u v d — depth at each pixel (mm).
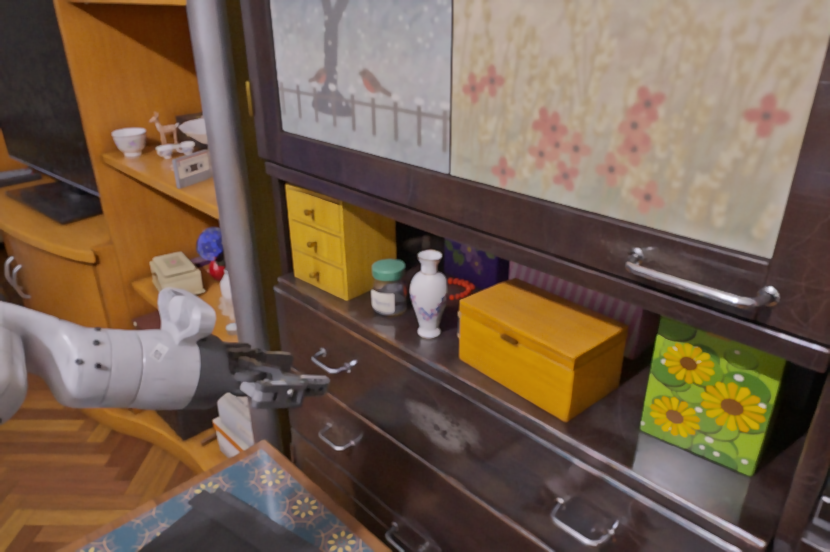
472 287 991
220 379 591
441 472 870
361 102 760
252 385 603
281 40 841
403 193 745
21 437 1963
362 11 709
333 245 940
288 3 805
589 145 551
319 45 785
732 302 464
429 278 820
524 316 733
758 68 436
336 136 818
